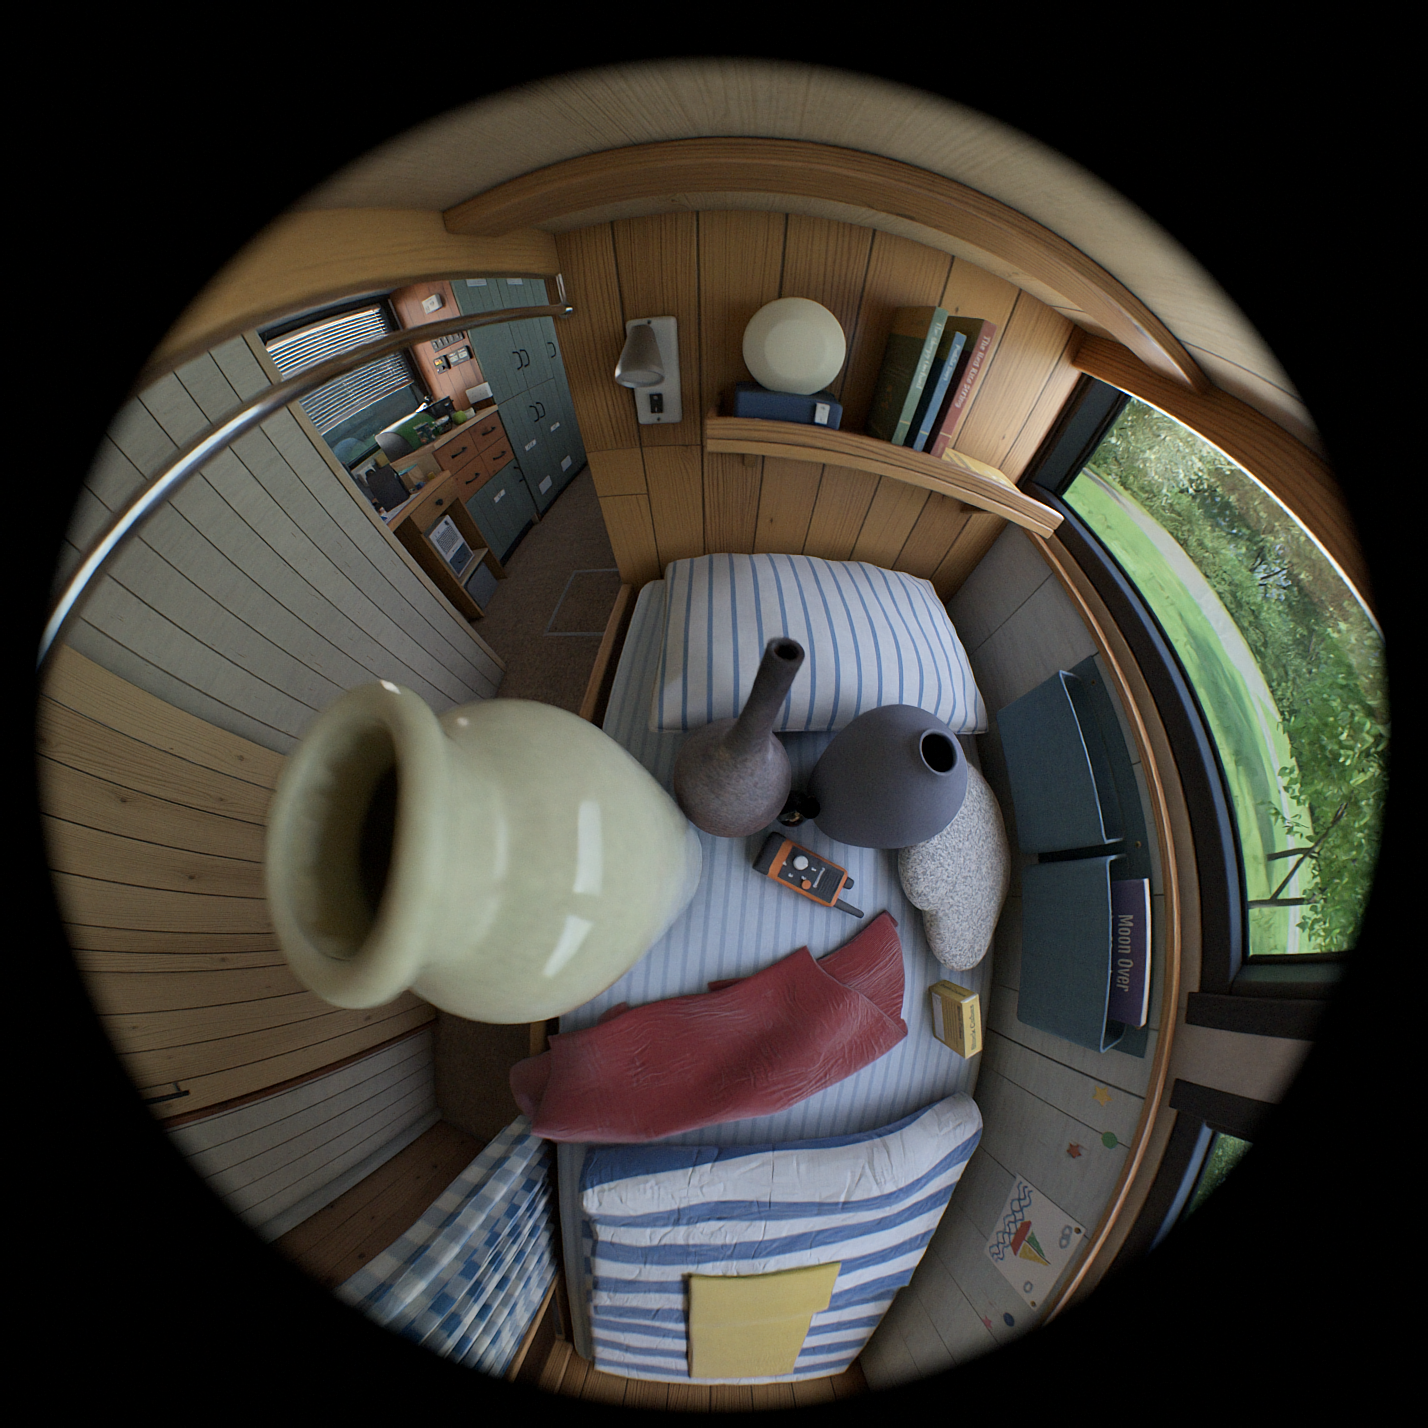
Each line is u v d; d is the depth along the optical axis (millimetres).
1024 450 227
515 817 91
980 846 298
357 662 582
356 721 68
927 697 347
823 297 146
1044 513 216
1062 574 251
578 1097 209
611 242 95
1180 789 118
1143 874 139
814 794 334
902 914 337
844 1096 239
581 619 1421
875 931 316
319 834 64
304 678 421
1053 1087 125
